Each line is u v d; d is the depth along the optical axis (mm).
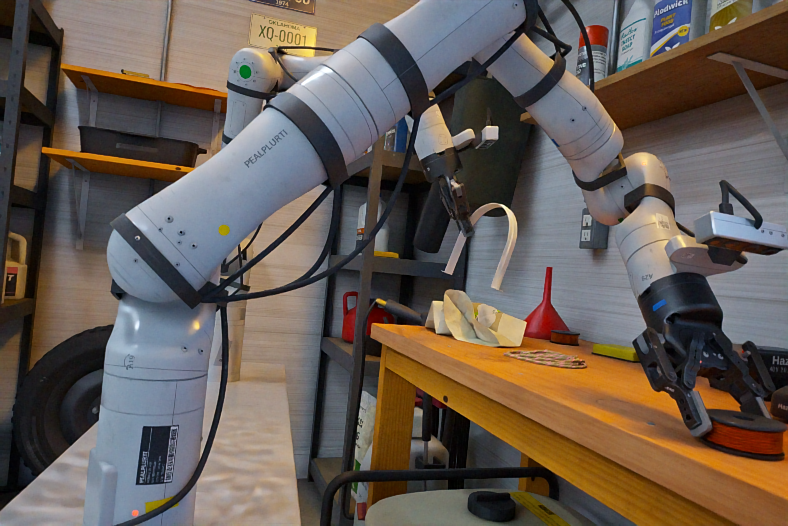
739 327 1082
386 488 1395
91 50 2349
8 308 1969
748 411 565
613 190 723
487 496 1150
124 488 500
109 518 498
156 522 508
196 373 530
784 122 1035
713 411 549
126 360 502
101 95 2364
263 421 1015
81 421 2071
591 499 1426
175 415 514
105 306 2383
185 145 2133
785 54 926
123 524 492
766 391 574
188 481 533
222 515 635
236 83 1149
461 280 2194
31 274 2281
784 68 980
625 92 1172
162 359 506
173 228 493
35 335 2305
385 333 1304
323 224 2668
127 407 501
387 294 2773
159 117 2414
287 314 2622
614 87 1149
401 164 2111
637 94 1177
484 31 566
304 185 536
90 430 878
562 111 659
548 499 1267
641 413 647
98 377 2086
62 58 2317
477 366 878
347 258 589
